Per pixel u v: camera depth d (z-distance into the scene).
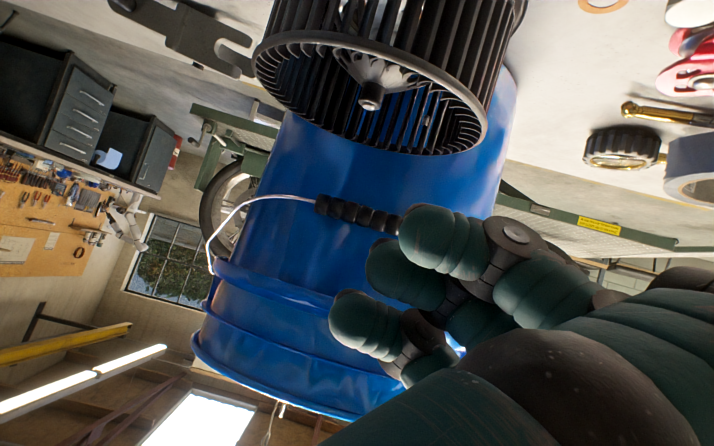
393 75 0.278
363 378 0.384
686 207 3.266
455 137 0.296
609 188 3.277
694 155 0.481
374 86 0.284
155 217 7.272
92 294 6.757
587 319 0.056
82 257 6.187
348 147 0.415
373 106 0.287
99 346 6.944
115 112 5.355
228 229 7.132
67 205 5.502
